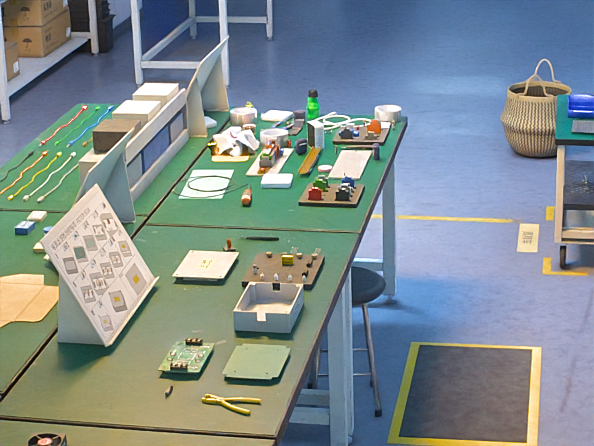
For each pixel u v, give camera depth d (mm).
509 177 7284
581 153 7648
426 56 9785
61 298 3612
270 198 4698
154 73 9481
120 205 4504
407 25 10733
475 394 4995
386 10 11269
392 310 5725
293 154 5149
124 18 10705
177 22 11002
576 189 6195
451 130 8095
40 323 3770
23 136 8148
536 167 7432
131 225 4477
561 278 6004
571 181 6298
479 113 8417
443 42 10180
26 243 4340
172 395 3366
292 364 3517
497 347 5360
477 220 6692
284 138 5223
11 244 4334
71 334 3644
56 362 3542
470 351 5328
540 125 7425
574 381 5091
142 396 3362
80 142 5343
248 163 5058
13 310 3847
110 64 9752
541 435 4719
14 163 5113
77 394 3374
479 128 8123
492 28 10594
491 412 4866
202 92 5716
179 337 3677
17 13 9330
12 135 8173
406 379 5128
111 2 10378
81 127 5535
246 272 4092
